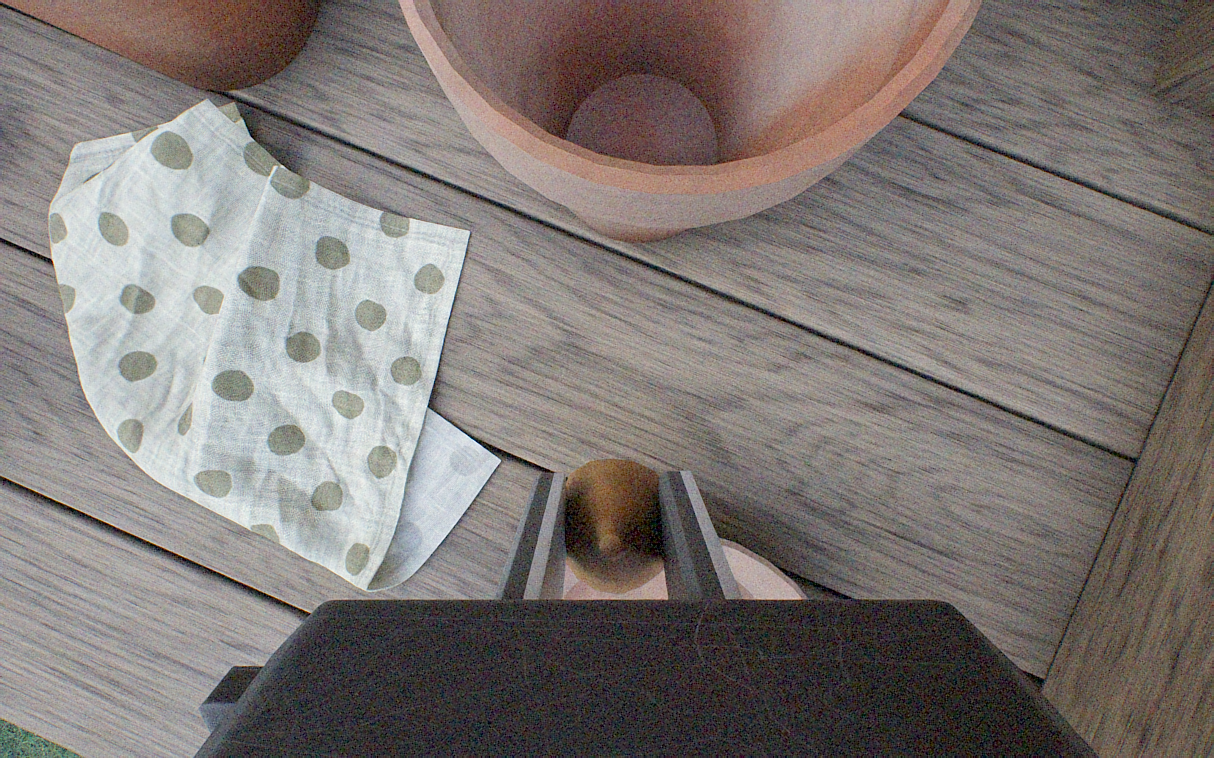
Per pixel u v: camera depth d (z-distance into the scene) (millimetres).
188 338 215
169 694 219
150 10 161
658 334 212
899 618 60
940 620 60
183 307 213
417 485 214
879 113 91
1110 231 206
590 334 213
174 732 218
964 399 207
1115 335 205
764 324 210
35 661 221
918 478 208
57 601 221
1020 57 207
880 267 209
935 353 208
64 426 222
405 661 57
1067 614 205
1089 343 206
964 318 208
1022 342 207
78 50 222
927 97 209
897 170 209
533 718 50
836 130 92
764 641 58
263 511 203
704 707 51
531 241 214
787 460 210
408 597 215
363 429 214
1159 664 171
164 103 221
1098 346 206
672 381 212
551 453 213
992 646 60
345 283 211
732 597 78
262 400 200
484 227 215
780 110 157
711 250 212
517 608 64
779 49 157
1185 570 175
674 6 175
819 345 209
